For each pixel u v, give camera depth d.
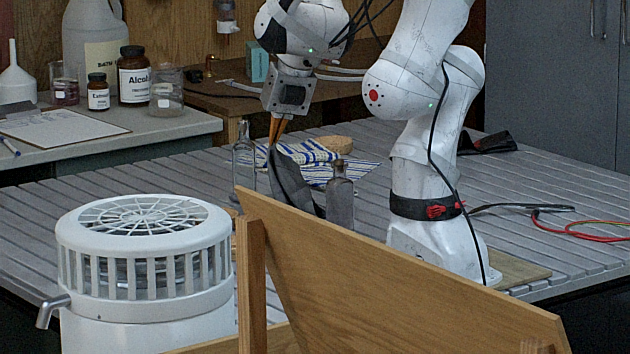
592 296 3.256
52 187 3.726
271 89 3.426
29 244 3.365
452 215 3.119
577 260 3.268
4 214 3.546
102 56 4.294
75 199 3.650
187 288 2.303
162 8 4.537
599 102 4.074
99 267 2.311
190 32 4.602
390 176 3.797
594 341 4.234
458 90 3.096
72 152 3.913
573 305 3.231
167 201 2.452
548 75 4.196
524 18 4.228
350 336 1.668
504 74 4.323
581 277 3.213
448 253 3.080
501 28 4.301
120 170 3.857
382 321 1.594
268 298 3.080
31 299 3.148
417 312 1.528
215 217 2.359
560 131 4.198
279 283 1.731
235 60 4.675
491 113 4.388
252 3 4.695
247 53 4.473
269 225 1.673
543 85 4.217
